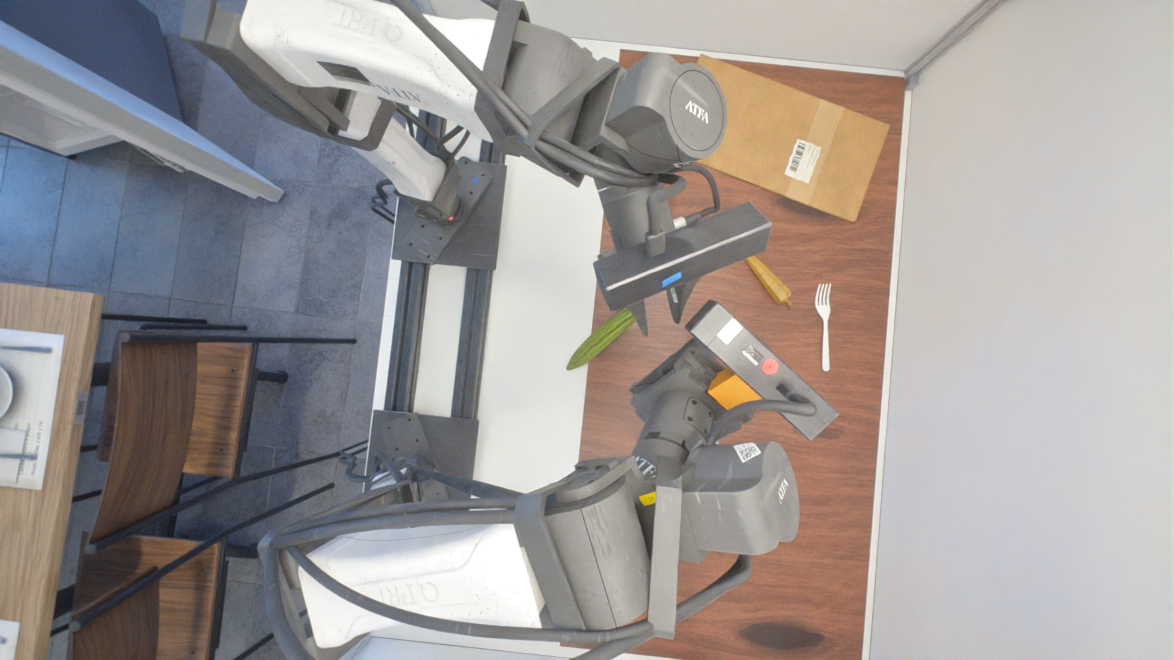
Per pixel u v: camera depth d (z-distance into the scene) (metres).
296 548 0.270
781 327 0.783
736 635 0.764
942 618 0.624
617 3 0.719
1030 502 0.519
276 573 0.255
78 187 1.704
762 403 0.263
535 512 0.215
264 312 1.683
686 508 0.242
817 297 0.781
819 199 0.787
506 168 0.752
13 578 0.910
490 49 0.275
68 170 1.707
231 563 1.648
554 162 0.312
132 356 0.872
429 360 0.786
